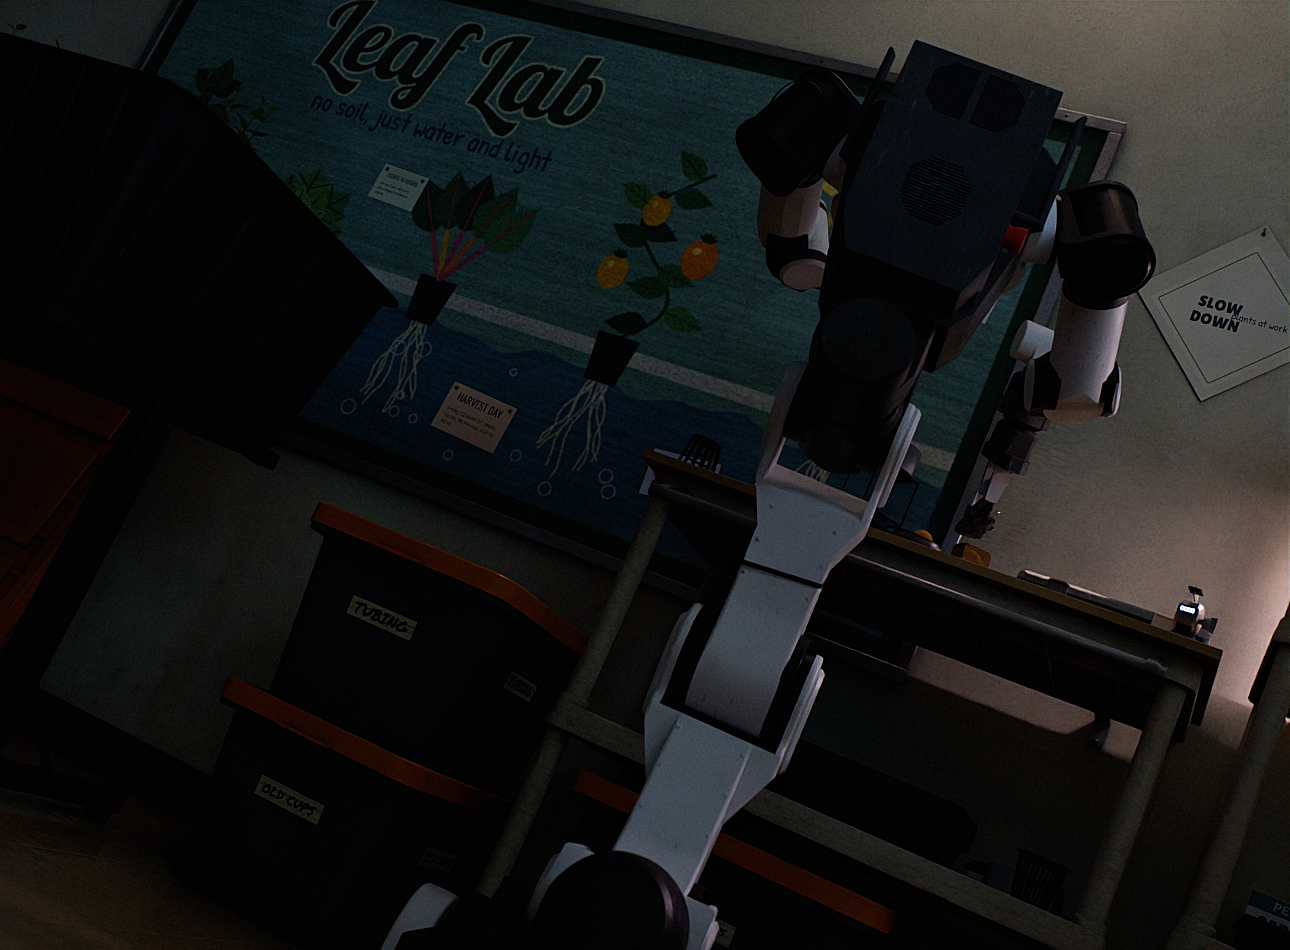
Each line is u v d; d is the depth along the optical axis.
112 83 2.190
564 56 3.423
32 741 3.201
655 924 1.423
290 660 2.443
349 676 2.411
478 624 2.365
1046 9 3.118
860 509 1.896
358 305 2.678
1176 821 2.530
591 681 2.383
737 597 1.853
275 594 3.189
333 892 2.286
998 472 2.422
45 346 2.675
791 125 1.969
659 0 3.415
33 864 1.998
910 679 2.739
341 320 2.656
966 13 3.170
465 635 2.361
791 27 3.287
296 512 3.242
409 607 2.408
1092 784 2.588
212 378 2.443
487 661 2.416
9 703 2.285
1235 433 2.716
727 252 3.129
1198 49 2.988
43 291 2.151
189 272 2.299
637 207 3.230
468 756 2.498
